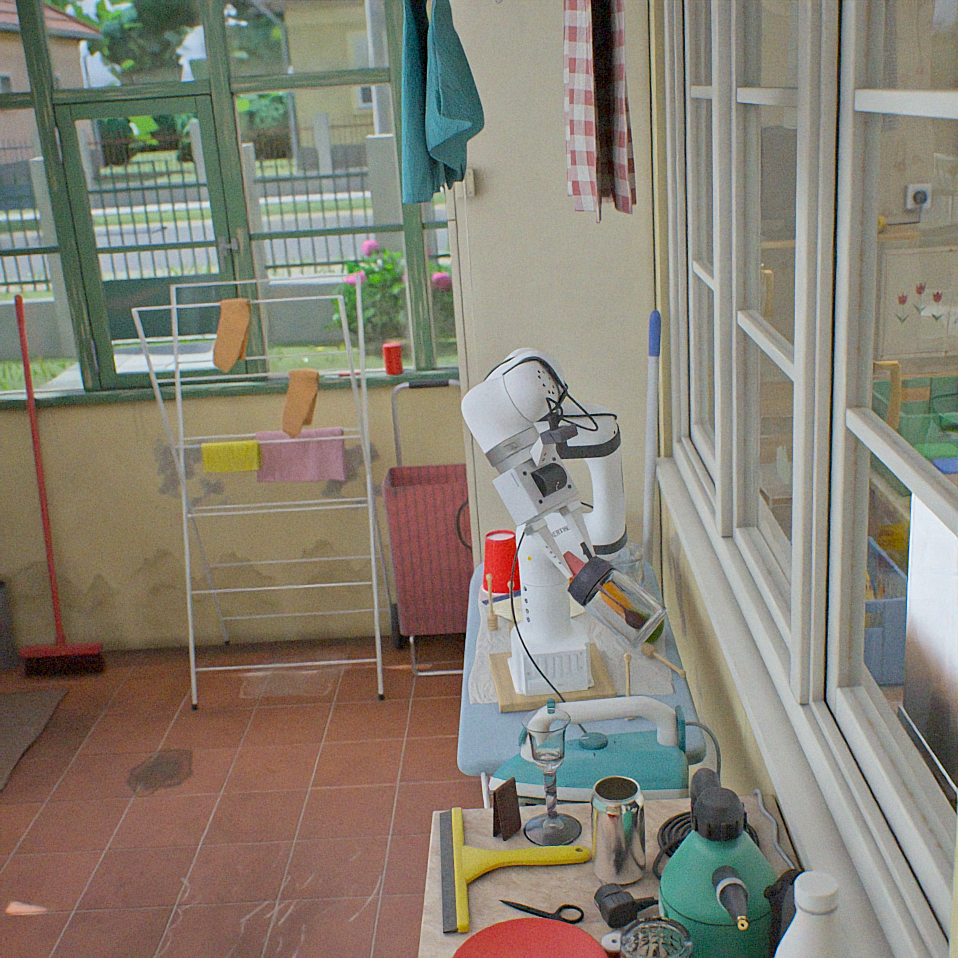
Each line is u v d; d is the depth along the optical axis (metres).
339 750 3.645
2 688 4.185
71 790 3.527
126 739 3.791
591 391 2.860
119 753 3.713
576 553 1.953
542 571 1.976
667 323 2.728
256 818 3.328
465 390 2.864
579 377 2.850
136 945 2.856
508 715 1.977
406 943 2.802
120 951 2.839
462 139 2.135
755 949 1.323
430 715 3.812
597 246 2.755
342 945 2.810
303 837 3.229
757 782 1.817
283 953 2.796
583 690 2.006
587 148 1.425
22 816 3.413
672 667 2.081
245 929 2.886
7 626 4.286
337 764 3.569
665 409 2.790
